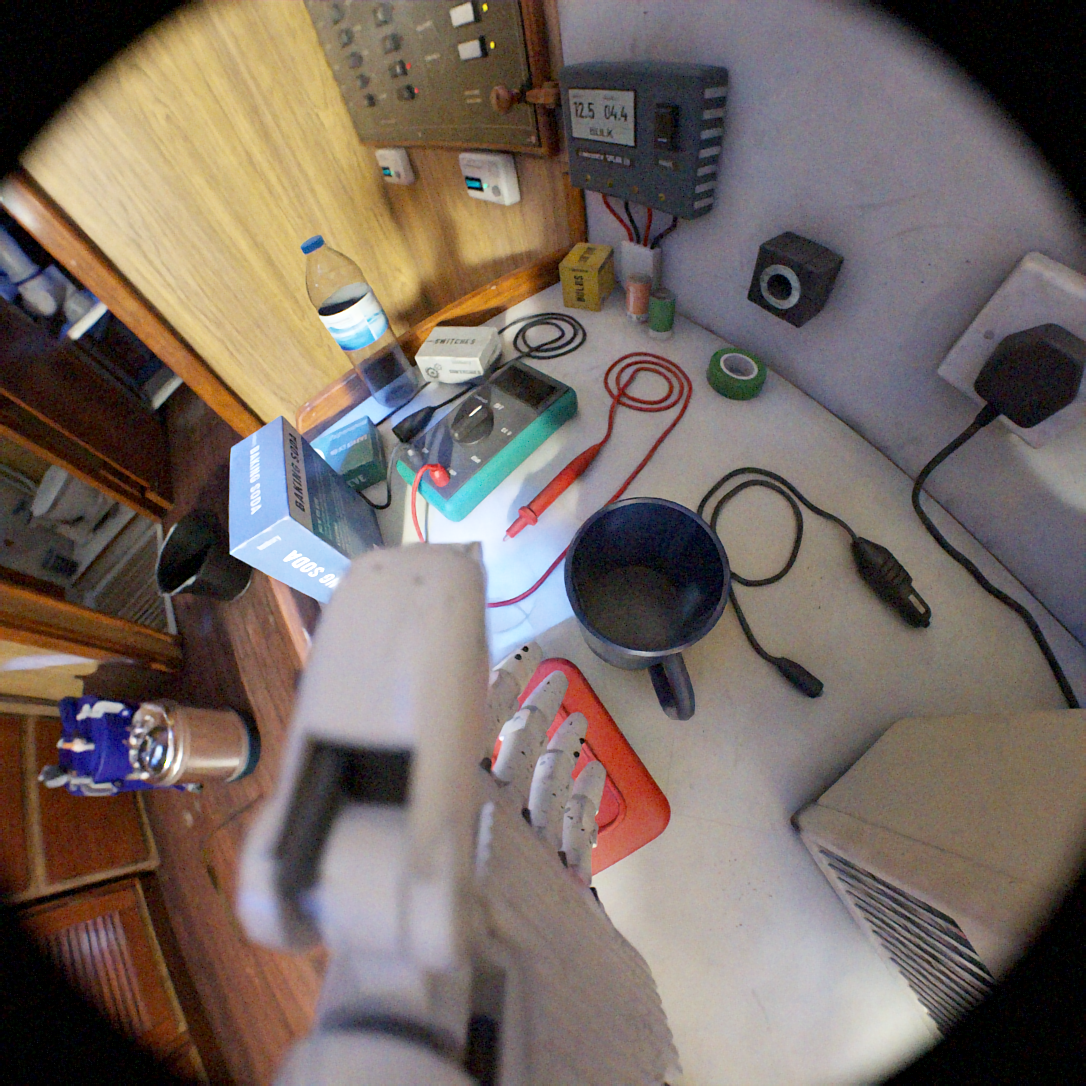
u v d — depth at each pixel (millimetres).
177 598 1357
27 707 780
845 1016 127
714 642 245
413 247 796
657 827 169
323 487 235
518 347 386
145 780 701
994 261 129
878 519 257
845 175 163
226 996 699
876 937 127
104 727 743
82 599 1418
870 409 265
